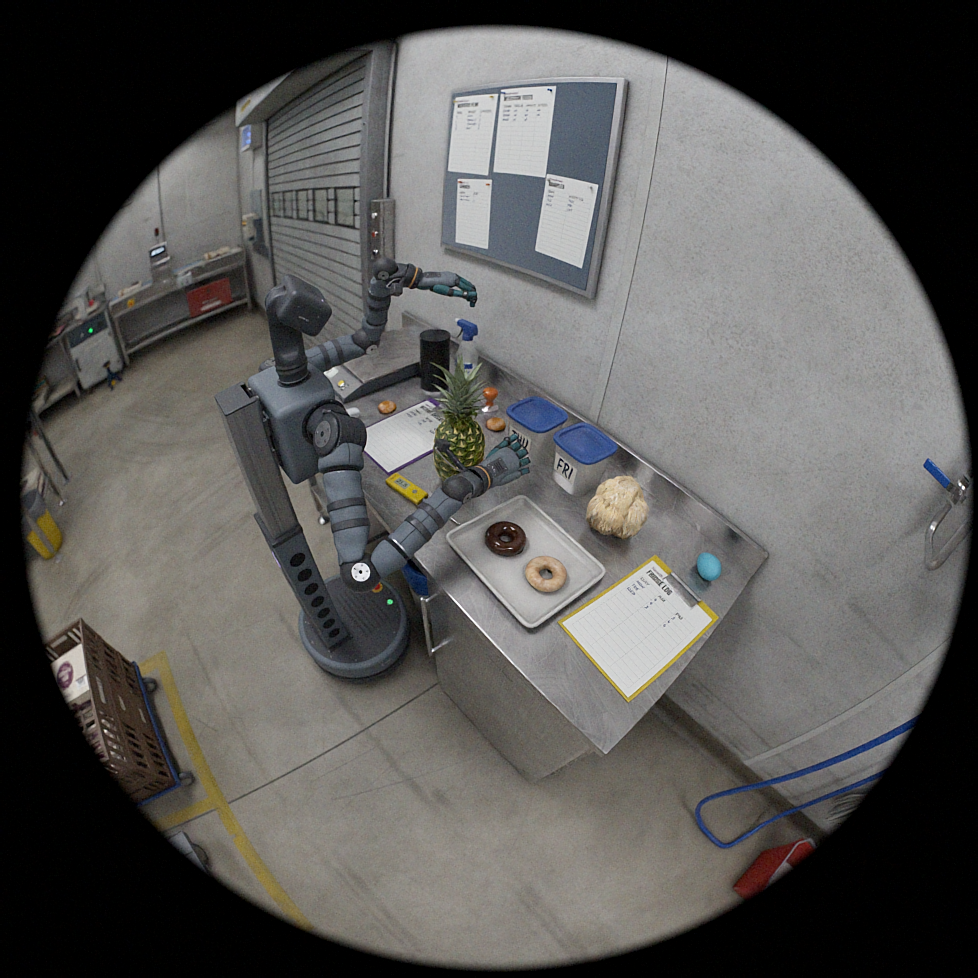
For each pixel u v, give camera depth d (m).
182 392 2.975
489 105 0.826
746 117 0.439
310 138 1.567
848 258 0.468
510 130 0.842
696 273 0.757
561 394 1.270
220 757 1.192
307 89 1.348
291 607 1.754
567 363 1.192
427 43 0.789
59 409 2.824
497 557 0.953
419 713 1.494
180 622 1.582
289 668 1.546
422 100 0.993
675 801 1.243
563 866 1.068
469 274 1.321
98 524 1.880
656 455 1.092
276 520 0.954
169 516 2.021
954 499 0.421
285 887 0.861
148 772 0.806
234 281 4.202
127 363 3.304
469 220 1.153
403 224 1.452
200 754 1.172
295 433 0.801
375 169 1.336
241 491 2.220
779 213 0.531
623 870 1.041
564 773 1.352
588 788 1.306
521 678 0.779
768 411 0.777
